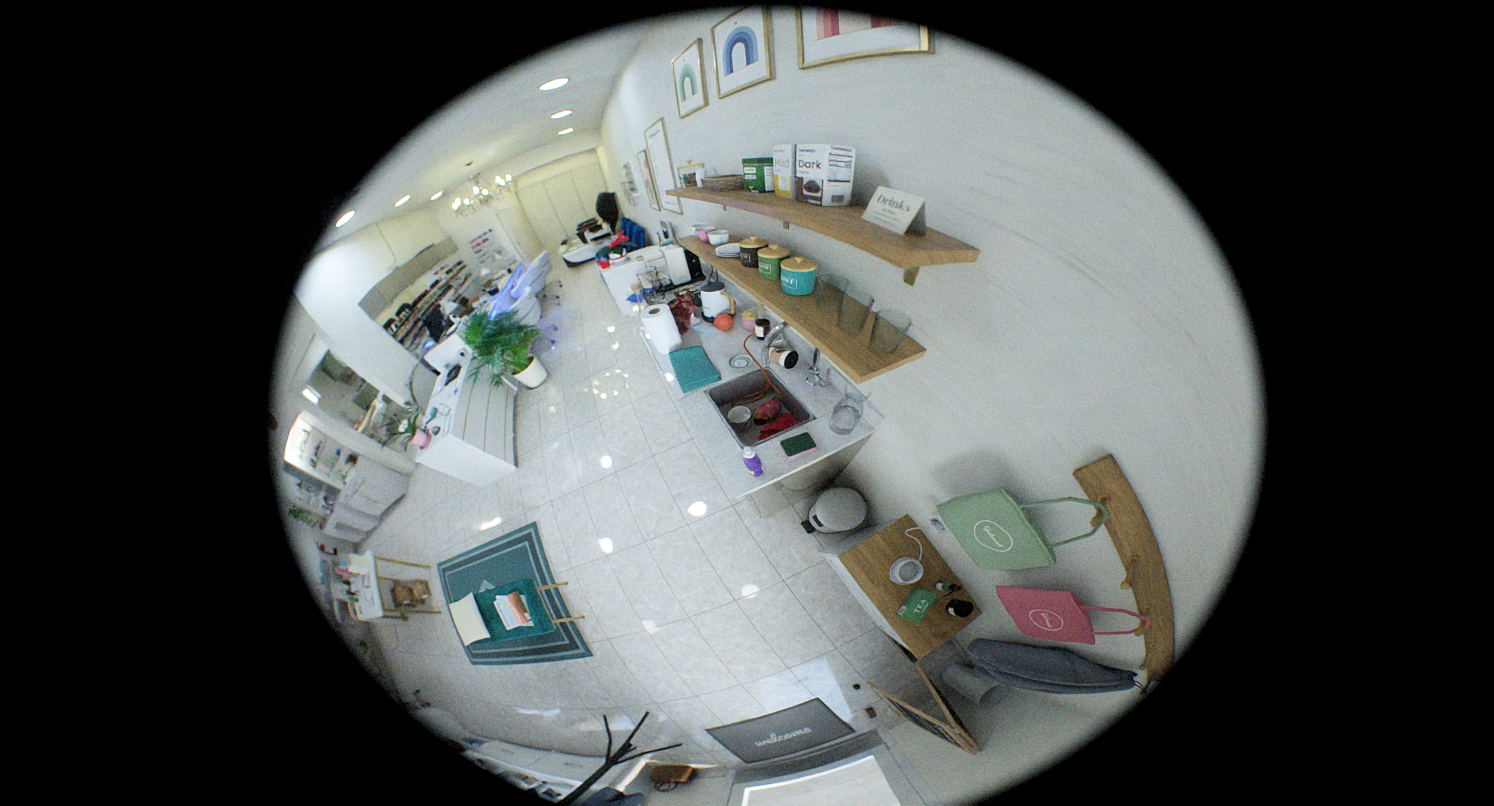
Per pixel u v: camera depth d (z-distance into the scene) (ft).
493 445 5.174
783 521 5.182
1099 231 0.353
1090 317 0.647
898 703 2.135
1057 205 0.434
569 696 2.572
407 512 4.698
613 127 3.786
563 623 3.764
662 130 2.225
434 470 5.758
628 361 7.751
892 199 0.897
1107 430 0.766
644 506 5.389
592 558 4.714
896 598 2.635
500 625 2.513
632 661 3.452
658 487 5.622
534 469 5.861
